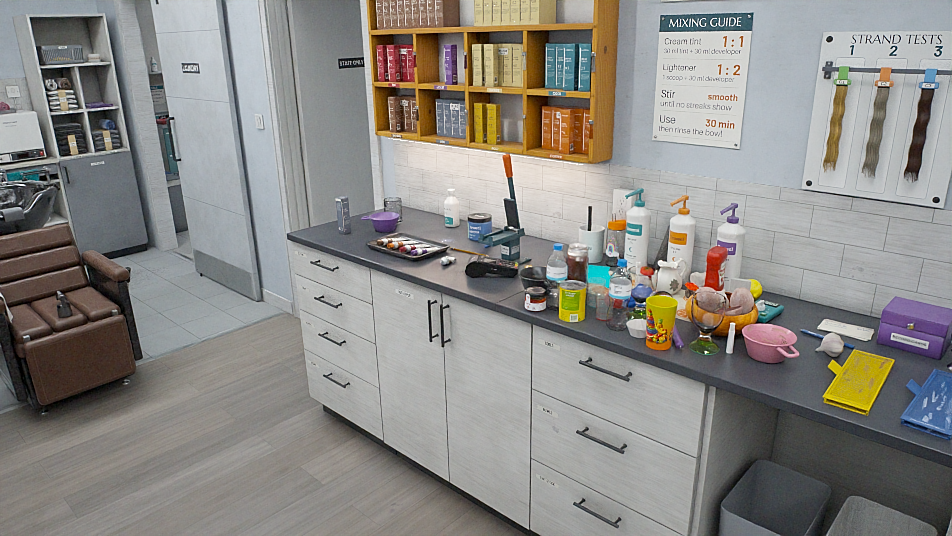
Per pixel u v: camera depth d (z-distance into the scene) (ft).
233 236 14.664
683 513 5.794
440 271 7.600
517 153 8.073
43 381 9.927
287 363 11.952
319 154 13.120
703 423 5.481
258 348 12.555
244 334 13.163
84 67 17.424
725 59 6.469
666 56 6.881
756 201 6.619
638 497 6.107
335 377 9.450
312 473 8.912
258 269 14.679
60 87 16.342
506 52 8.027
